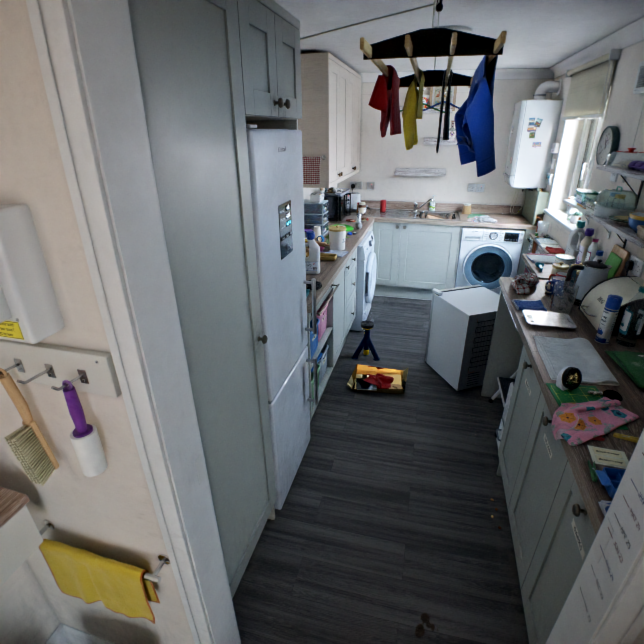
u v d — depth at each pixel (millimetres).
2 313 681
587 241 2618
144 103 815
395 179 4659
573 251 2775
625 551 697
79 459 810
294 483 2222
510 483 1866
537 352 1686
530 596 1418
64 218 670
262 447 1706
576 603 858
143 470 878
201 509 1027
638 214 1822
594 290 2002
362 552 1845
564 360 1613
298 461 2247
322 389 2744
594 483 1051
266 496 1817
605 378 1464
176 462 894
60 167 630
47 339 806
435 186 4580
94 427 819
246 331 1431
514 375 2717
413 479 2236
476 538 1897
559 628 925
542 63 3554
